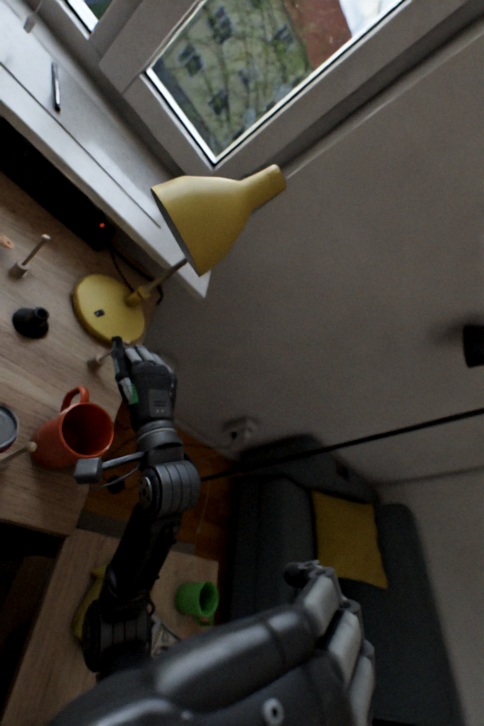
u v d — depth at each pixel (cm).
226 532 177.0
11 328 53.0
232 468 199.1
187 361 132.9
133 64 69.4
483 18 61.1
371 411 152.5
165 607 90.1
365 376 133.2
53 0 64.6
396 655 144.0
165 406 48.7
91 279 67.0
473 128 68.7
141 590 47.7
